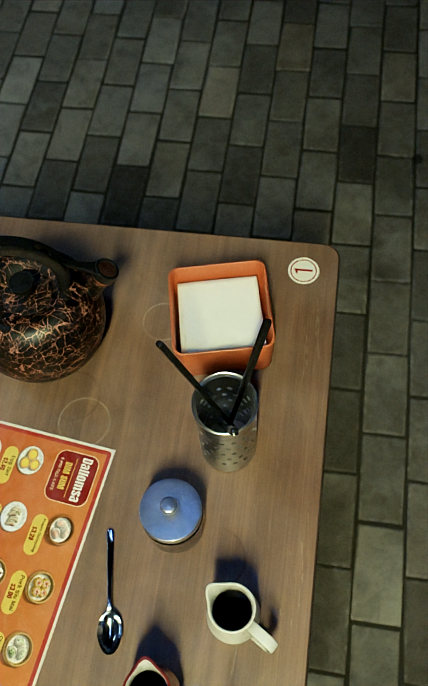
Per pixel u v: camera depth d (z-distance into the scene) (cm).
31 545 88.3
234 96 222.2
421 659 147.7
